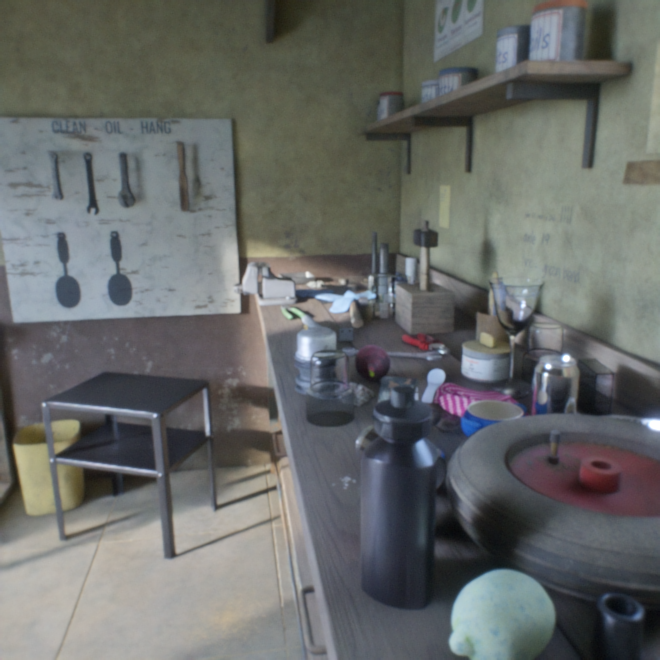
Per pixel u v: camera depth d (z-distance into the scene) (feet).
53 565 6.784
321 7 7.771
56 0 7.282
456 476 2.344
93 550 7.050
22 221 7.727
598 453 2.596
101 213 7.857
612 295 3.822
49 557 6.929
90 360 8.347
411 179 7.965
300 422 3.424
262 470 8.935
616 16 3.652
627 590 1.825
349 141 8.218
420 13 7.271
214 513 7.800
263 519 7.648
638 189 3.529
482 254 5.797
